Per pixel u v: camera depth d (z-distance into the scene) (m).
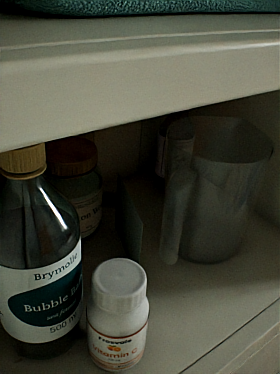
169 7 0.167
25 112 0.094
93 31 0.125
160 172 0.545
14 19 0.136
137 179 0.583
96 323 0.280
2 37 0.109
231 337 0.351
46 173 0.401
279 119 0.457
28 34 0.114
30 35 0.113
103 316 0.278
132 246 0.404
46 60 0.091
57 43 0.108
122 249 0.445
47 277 0.258
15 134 0.095
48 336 0.294
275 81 0.157
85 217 0.429
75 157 0.400
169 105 0.125
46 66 0.091
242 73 0.141
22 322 0.280
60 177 0.397
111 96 0.108
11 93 0.089
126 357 0.298
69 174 0.396
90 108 0.105
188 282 0.408
